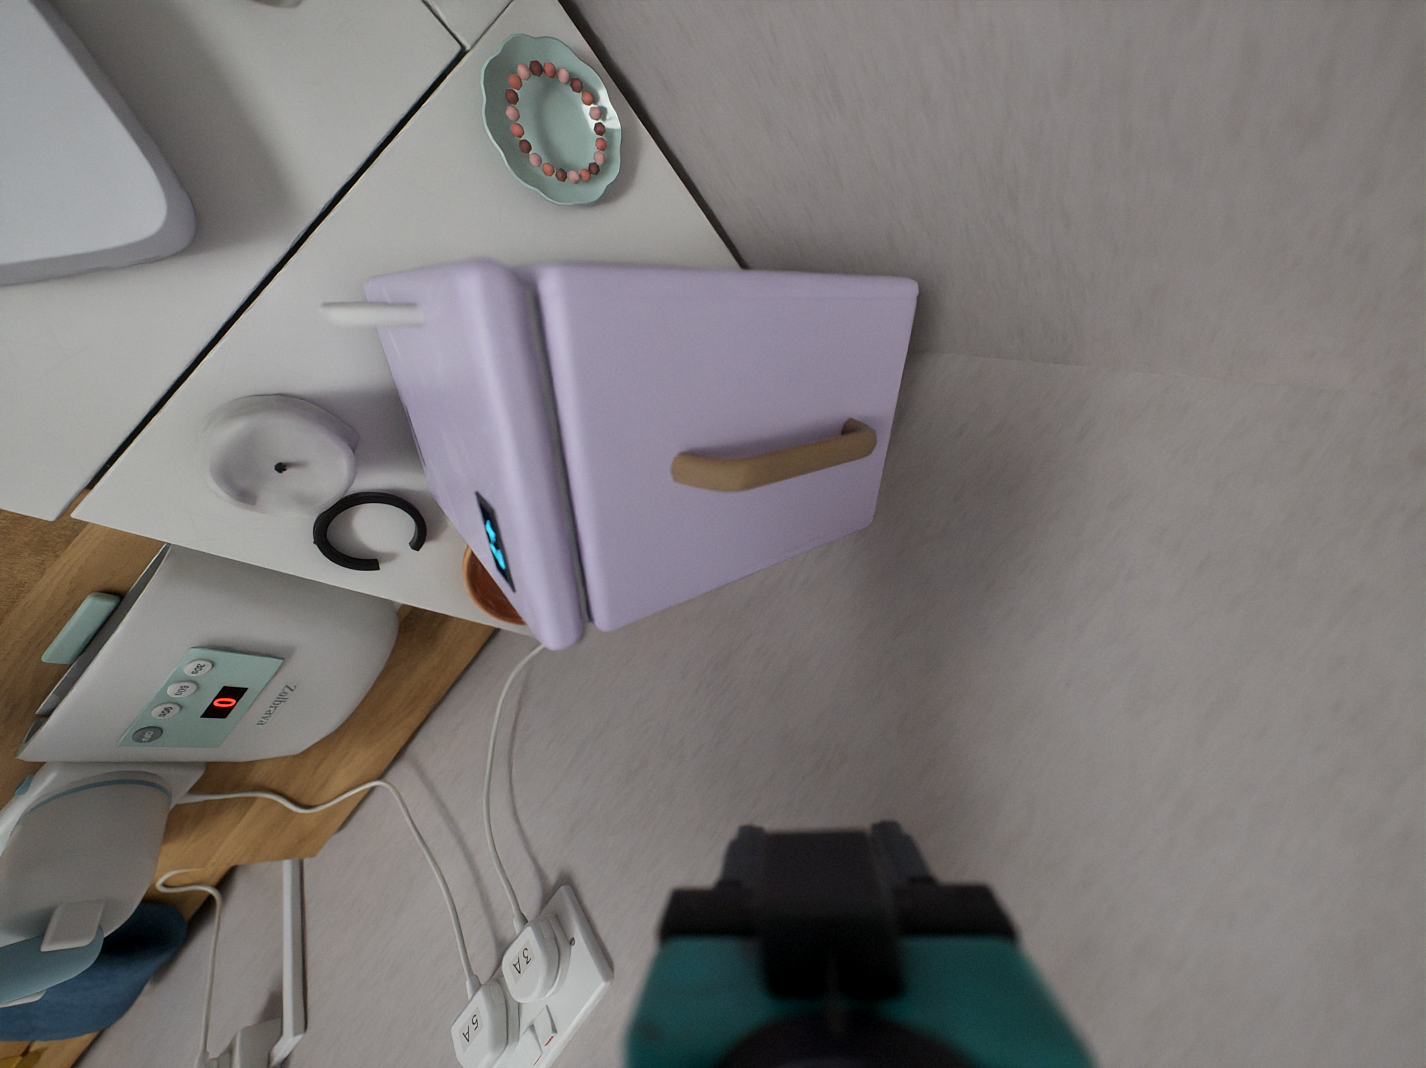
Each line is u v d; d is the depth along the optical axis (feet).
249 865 2.409
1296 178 0.720
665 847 1.285
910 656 1.174
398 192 1.038
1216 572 0.940
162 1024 2.175
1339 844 0.721
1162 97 0.720
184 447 1.005
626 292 0.574
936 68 0.845
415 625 1.859
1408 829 0.695
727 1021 0.342
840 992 0.318
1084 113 0.788
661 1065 0.329
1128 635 0.968
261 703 1.372
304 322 1.035
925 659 1.152
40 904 1.109
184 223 0.840
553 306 0.537
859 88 0.947
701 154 1.338
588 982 1.200
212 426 0.863
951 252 1.178
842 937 0.354
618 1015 1.154
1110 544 1.057
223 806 1.715
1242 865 0.760
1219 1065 0.690
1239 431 1.026
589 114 1.133
